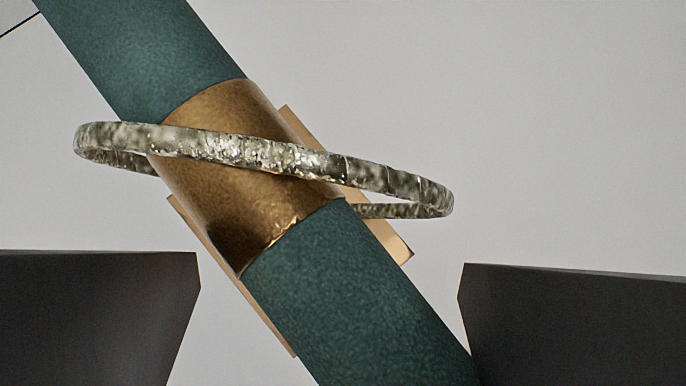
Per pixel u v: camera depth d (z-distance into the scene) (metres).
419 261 0.349
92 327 0.068
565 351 0.066
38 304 0.055
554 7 0.372
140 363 0.086
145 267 0.086
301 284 0.100
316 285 0.099
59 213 0.355
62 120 0.363
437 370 0.098
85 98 0.365
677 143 0.358
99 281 0.069
